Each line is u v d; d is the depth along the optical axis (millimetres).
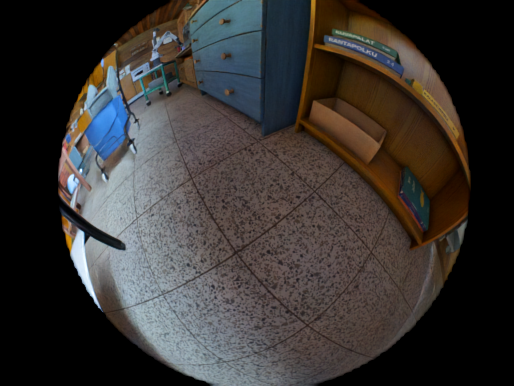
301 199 413
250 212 388
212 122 650
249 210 391
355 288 247
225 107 748
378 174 379
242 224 368
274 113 502
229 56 349
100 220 288
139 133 677
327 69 368
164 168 474
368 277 258
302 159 504
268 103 444
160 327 129
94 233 122
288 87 433
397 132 357
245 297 256
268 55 279
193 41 384
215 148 531
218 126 622
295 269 300
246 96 457
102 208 328
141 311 139
